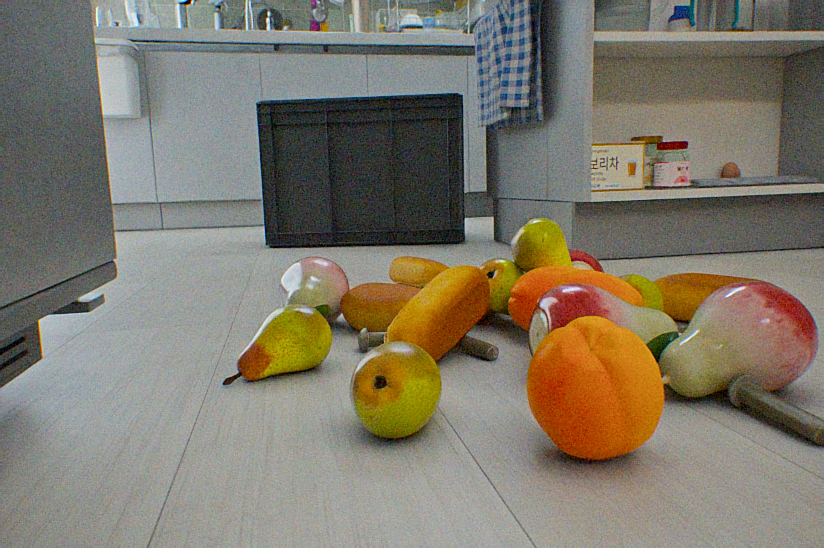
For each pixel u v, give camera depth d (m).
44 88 0.466
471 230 2.374
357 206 1.883
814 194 1.488
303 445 0.452
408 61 2.991
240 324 0.858
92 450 0.457
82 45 0.564
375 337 0.693
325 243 1.893
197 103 2.838
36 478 0.417
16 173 0.408
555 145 1.459
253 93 2.877
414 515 0.353
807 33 1.393
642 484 0.382
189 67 2.813
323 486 0.390
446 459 0.422
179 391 0.582
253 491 0.387
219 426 0.493
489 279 0.763
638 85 1.521
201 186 2.885
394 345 0.456
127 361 0.690
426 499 0.370
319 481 0.396
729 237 1.461
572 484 0.383
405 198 1.869
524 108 1.526
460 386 0.570
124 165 2.813
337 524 0.346
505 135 1.779
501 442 0.447
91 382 0.619
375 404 0.435
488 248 1.725
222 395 0.567
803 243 1.500
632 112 1.527
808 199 1.487
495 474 0.399
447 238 1.876
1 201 0.384
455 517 0.350
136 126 2.803
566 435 0.395
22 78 0.428
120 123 2.789
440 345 0.627
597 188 1.401
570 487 0.380
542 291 0.691
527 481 0.388
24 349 0.540
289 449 0.446
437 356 0.630
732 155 1.592
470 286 0.663
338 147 1.863
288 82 2.900
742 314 0.507
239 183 2.915
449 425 0.480
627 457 0.418
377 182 1.869
